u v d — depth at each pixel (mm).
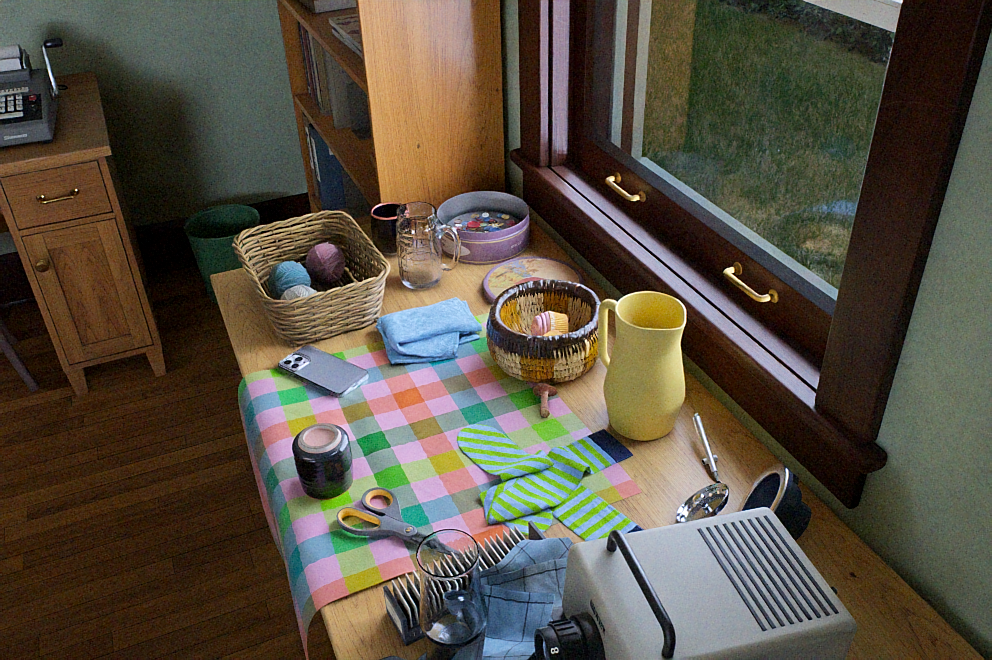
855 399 1127
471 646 988
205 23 2934
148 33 2881
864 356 1092
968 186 917
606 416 1397
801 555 980
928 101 910
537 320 1501
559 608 1038
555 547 1115
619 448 1332
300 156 3301
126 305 2605
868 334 1076
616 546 969
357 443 1359
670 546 981
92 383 2753
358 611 1106
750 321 1371
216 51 2993
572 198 1734
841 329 1118
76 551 2193
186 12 2894
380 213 1841
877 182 1001
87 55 2843
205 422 2583
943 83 888
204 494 2342
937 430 1042
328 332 1584
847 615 915
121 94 2943
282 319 1534
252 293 1728
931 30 885
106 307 2592
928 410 1047
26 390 2733
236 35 2992
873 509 1183
